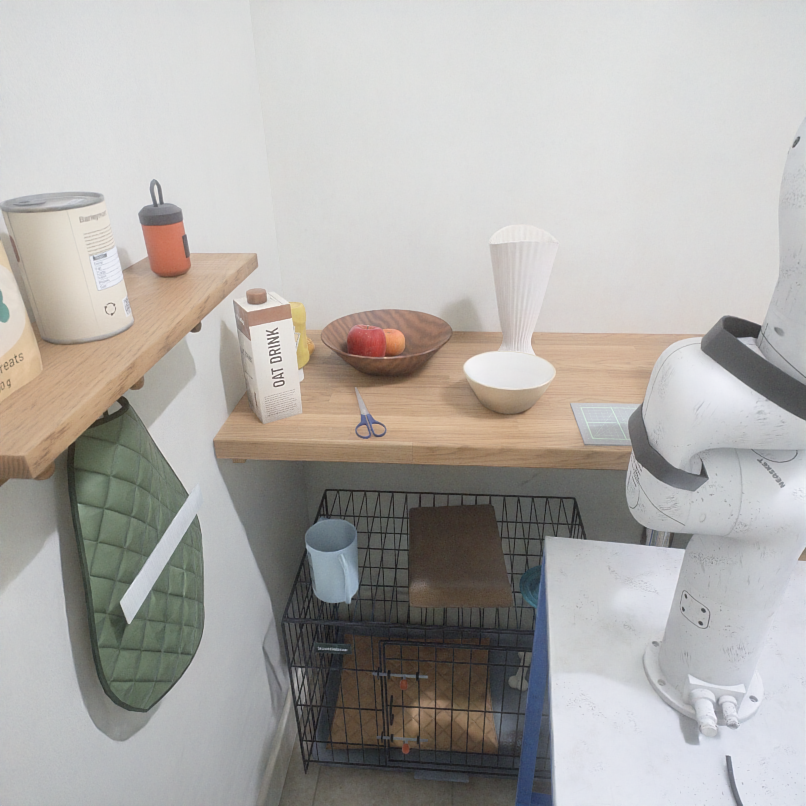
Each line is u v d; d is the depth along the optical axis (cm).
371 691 154.4
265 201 121.8
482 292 131.5
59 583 60.4
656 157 116.4
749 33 106.1
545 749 144.0
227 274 67.8
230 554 106.8
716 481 55.0
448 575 124.3
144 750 78.0
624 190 119.6
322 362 122.2
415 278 131.3
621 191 119.7
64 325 49.8
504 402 98.2
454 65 112.1
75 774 63.6
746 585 58.8
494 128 116.4
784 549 56.2
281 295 134.3
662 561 88.2
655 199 119.9
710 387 48.9
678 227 122.0
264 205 121.2
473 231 125.7
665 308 129.8
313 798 136.4
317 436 97.0
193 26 87.6
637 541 159.1
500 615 173.4
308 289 134.5
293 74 114.9
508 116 115.2
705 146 114.8
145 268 70.7
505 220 124.1
